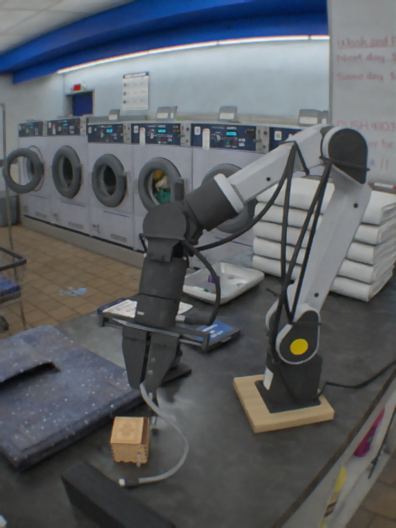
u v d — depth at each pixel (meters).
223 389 0.732
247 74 4.961
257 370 0.789
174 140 3.647
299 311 0.592
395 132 1.567
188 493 0.501
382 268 1.108
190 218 0.553
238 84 5.089
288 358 0.609
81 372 0.694
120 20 3.914
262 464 0.554
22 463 0.504
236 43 4.912
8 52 5.646
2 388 0.627
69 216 5.044
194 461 0.561
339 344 0.876
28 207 5.736
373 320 0.978
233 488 0.510
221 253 3.639
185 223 0.535
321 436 0.606
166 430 0.625
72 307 3.447
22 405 0.593
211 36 3.820
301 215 1.131
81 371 0.697
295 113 4.715
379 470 1.600
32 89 6.974
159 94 5.980
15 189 5.275
